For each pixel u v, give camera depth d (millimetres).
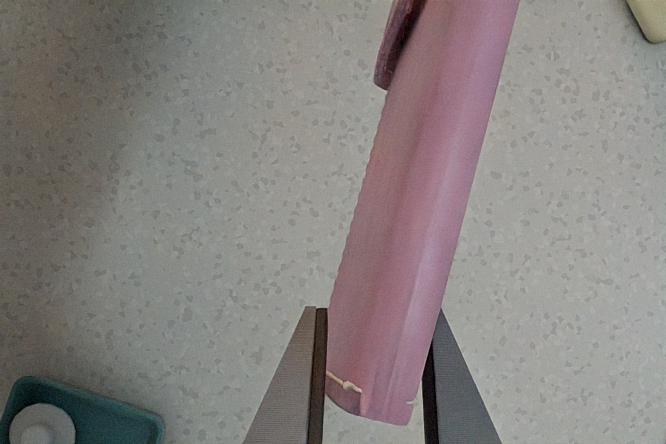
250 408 508
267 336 507
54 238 488
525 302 527
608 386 537
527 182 523
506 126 520
